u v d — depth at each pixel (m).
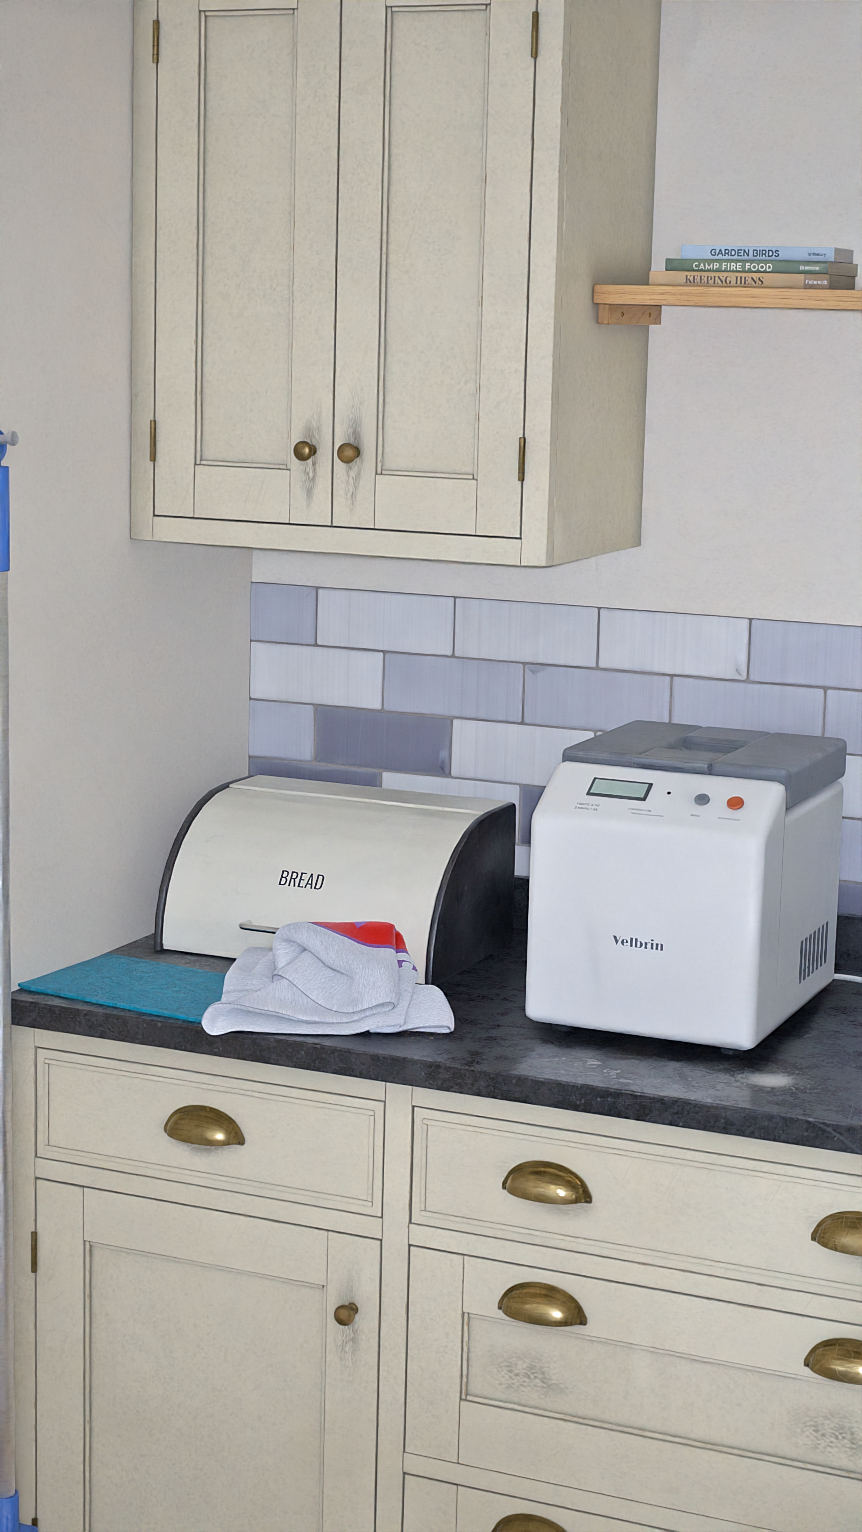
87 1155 3.056
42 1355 3.124
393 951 3.039
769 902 2.845
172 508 3.190
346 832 3.240
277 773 3.556
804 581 3.228
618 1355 2.827
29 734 3.055
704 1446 2.796
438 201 3.001
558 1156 2.813
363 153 3.020
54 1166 3.077
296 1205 2.952
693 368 3.244
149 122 3.125
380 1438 2.953
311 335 3.081
